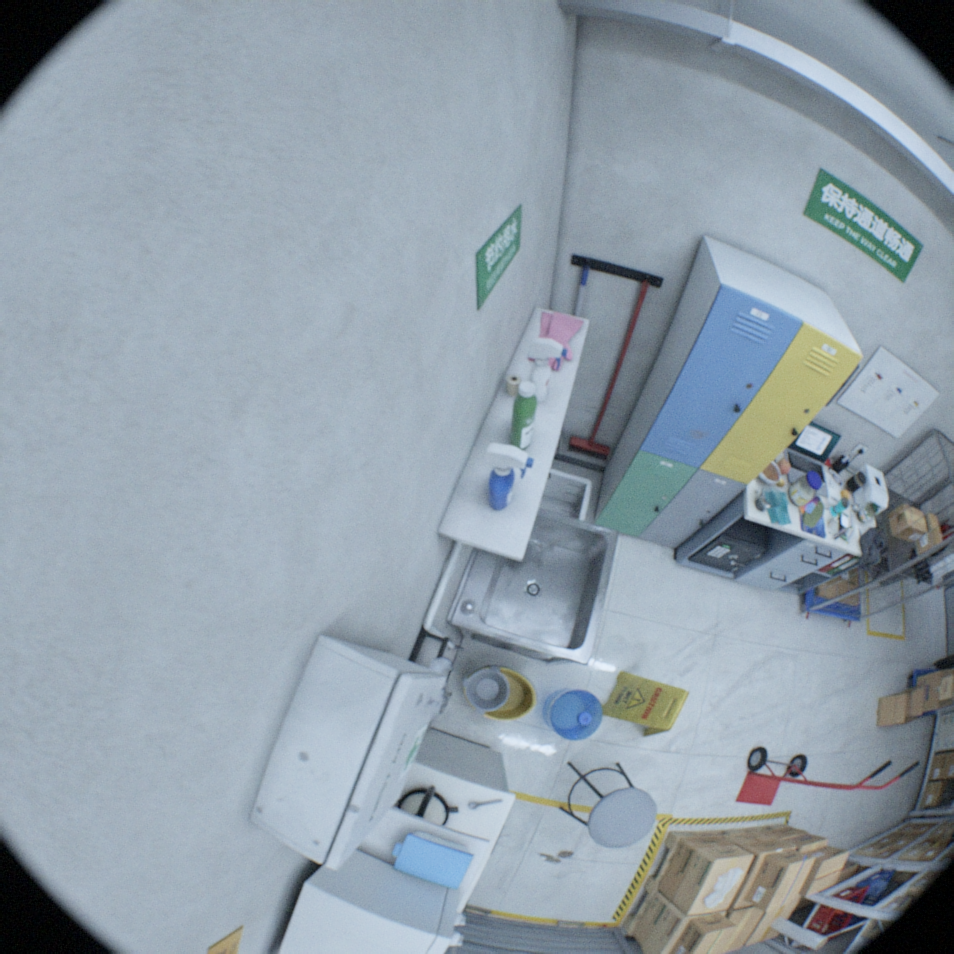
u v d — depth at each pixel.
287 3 0.065
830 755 1.342
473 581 1.421
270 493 0.274
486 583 1.417
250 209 0.160
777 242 0.933
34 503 0.081
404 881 0.476
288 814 0.277
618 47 0.573
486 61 0.299
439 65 0.232
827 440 1.476
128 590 0.146
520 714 1.633
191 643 0.203
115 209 0.079
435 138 0.304
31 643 0.070
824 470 1.567
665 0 0.252
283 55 0.100
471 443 0.918
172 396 0.160
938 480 1.168
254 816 0.267
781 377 0.991
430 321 0.479
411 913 0.358
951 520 1.259
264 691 0.303
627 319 1.545
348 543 0.434
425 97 0.248
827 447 1.497
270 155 0.149
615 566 2.260
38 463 0.082
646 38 0.505
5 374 0.054
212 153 0.112
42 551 0.086
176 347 0.153
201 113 0.088
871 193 0.521
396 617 0.702
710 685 1.814
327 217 0.227
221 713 0.236
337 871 0.429
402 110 0.233
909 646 1.594
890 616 1.800
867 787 0.616
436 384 0.575
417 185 0.319
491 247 0.603
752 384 1.074
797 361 0.911
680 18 0.287
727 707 1.722
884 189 0.465
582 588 1.634
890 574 1.161
